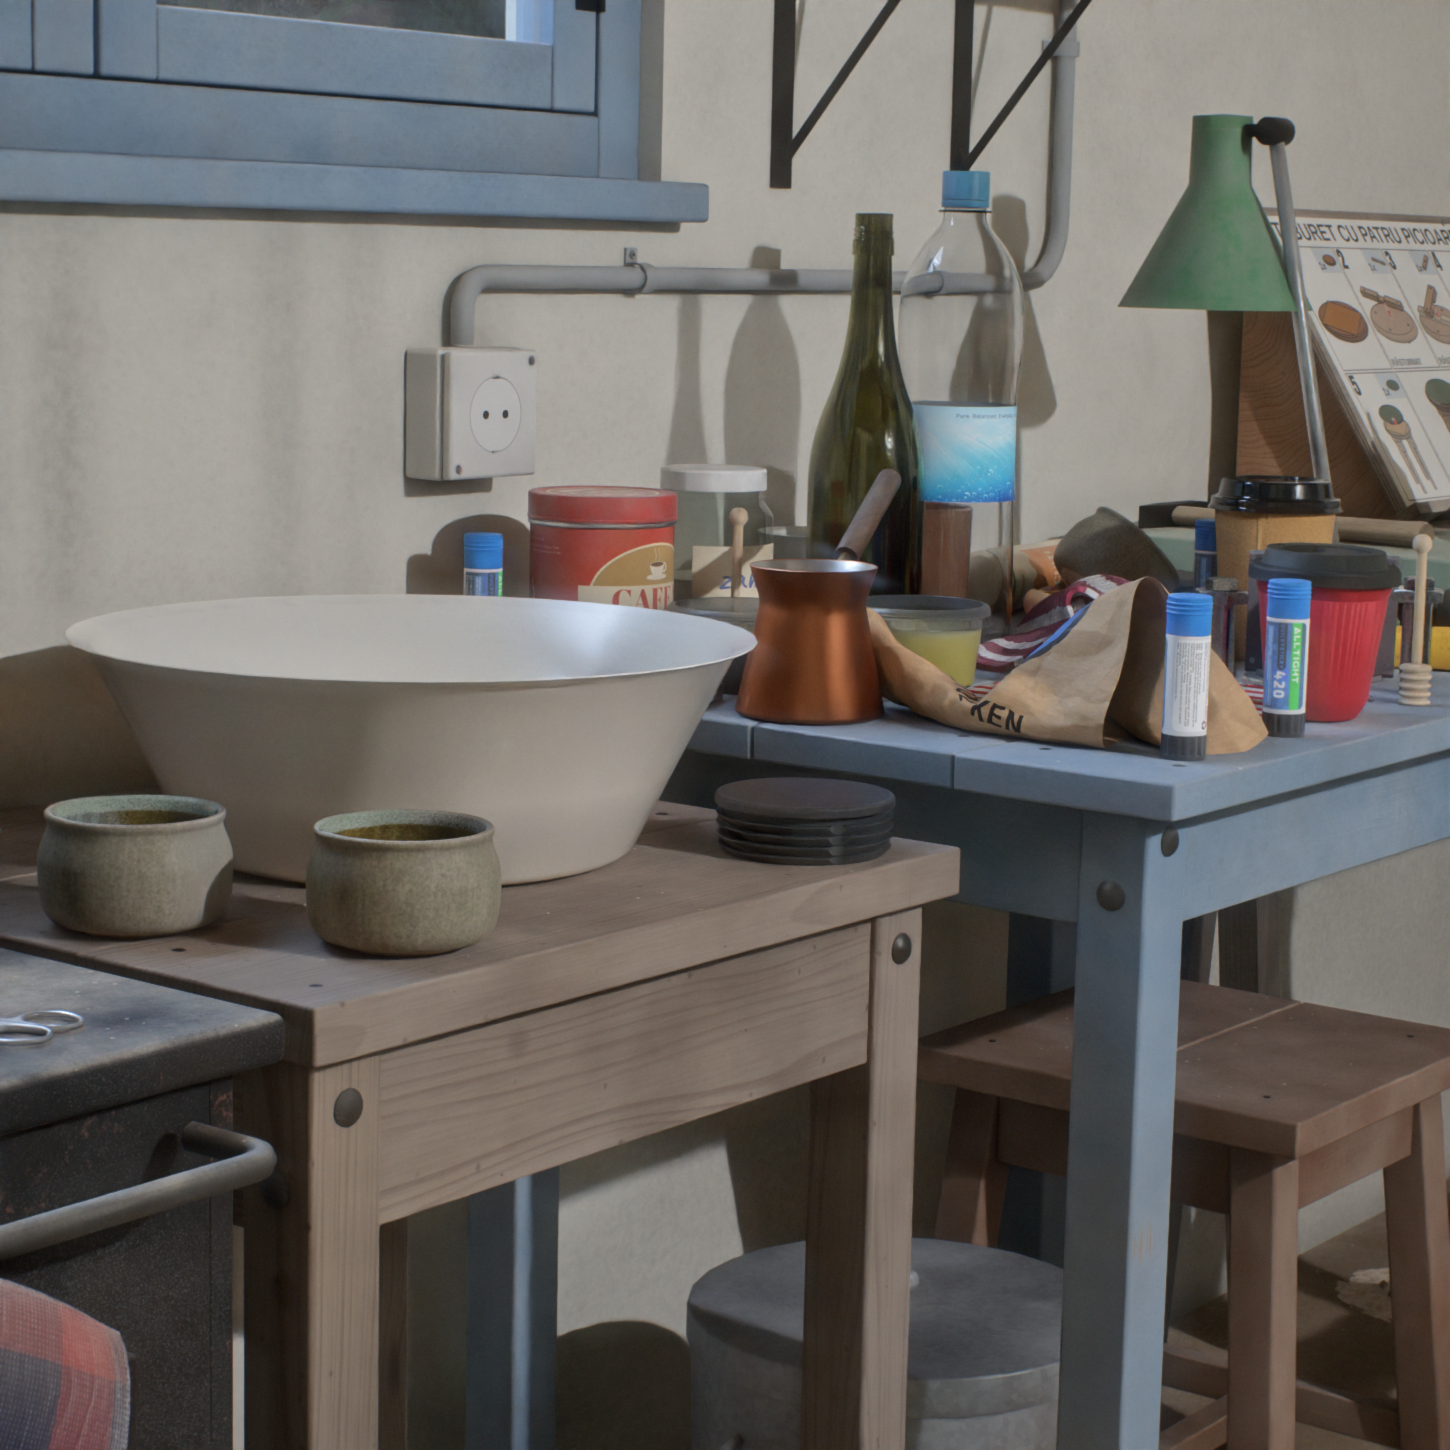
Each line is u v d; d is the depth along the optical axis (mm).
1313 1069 2202
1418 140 3159
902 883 1697
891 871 1687
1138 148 2723
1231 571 2183
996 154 2546
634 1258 2323
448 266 2043
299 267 1936
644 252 2202
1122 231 2718
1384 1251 3244
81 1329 1029
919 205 2466
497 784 1551
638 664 1791
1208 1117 2104
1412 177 3157
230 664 1787
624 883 1620
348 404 1984
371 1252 1409
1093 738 1772
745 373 2311
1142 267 2375
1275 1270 2110
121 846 1445
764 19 2281
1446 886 3418
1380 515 2769
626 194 2133
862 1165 1732
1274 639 1837
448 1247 2153
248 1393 1413
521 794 1561
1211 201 2345
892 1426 1777
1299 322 2338
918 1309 2056
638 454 2221
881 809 1689
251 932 1485
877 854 1695
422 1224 2129
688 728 1641
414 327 2024
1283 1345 2122
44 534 1799
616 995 1537
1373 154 3083
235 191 1847
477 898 1439
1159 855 1736
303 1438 1394
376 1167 1406
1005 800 1785
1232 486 2176
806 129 2293
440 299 2041
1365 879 3253
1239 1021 2336
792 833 1674
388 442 2017
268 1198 1385
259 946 1456
